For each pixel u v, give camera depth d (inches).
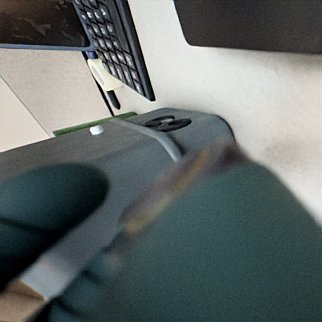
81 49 10.36
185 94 8.04
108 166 4.34
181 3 4.27
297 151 5.75
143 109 11.95
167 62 7.68
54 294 3.73
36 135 14.33
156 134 5.39
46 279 3.58
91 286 2.22
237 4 3.46
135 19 7.57
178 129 5.98
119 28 7.81
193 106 8.12
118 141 5.37
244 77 5.59
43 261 3.49
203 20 4.13
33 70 12.11
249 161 2.04
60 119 14.43
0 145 13.09
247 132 6.76
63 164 2.41
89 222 3.95
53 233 2.17
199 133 6.14
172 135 5.67
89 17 8.56
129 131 6.13
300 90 4.69
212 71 6.31
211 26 4.07
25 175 2.16
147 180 4.80
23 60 11.58
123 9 7.27
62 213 2.19
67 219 2.23
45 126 13.93
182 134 5.82
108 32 8.48
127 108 13.83
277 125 5.72
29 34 8.98
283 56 4.53
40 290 3.63
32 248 2.02
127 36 7.97
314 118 4.84
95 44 9.59
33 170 2.22
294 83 4.70
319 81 4.29
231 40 3.93
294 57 4.37
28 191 2.05
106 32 8.48
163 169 5.10
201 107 7.78
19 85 11.95
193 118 6.95
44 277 3.55
